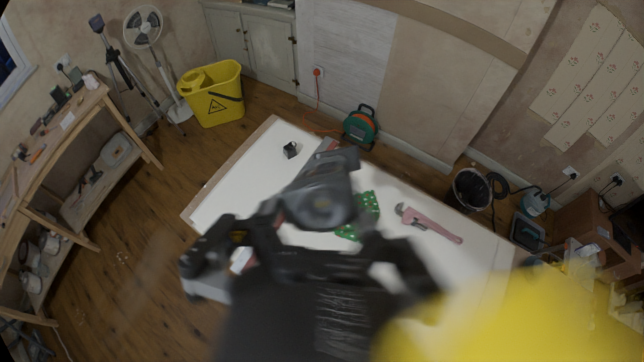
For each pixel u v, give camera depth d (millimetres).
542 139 1351
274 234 130
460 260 740
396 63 1336
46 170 755
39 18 527
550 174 1484
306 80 1863
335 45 1459
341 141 1893
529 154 1508
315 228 173
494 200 1694
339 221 172
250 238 150
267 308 64
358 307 67
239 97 1805
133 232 1420
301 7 1335
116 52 1072
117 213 1476
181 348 1084
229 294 94
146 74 1643
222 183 846
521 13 721
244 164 890
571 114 1076
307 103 2053
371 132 1680
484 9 819
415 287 119
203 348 1109
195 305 1238
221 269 112
